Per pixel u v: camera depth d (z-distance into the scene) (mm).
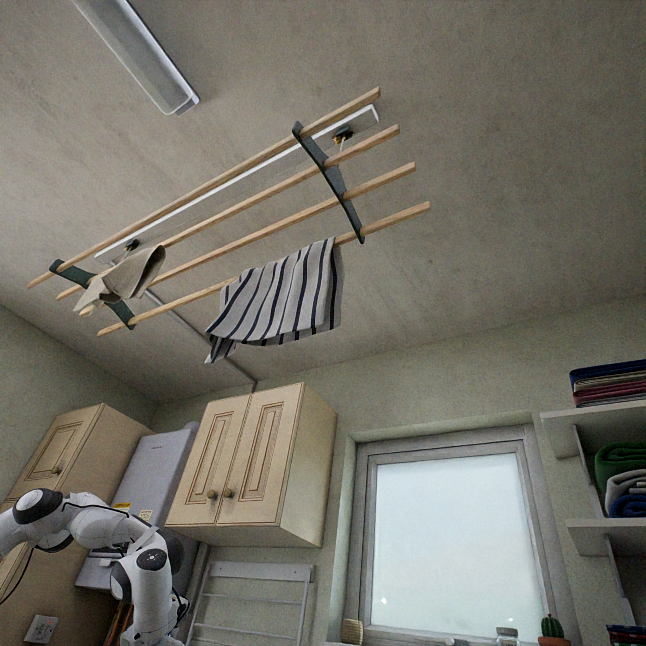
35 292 2087
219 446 1835
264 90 1193
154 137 1351
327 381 2181
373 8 1013
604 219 1370
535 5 969
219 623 1647
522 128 1183
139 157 1415
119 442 2130
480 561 1437
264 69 1150
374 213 1467
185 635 1658
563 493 1316
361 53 1090
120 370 2605
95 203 1595
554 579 1281
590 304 1668
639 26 974
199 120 1287
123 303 1552
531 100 1124
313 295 1010
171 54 1151
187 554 1864
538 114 1149
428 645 1343
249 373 2430
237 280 1265
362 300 1823
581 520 1005
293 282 1079
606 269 1525
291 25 1062
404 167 977
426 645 1346
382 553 1624
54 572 1740
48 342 2372
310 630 1454
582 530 1016
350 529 1722
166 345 2311
